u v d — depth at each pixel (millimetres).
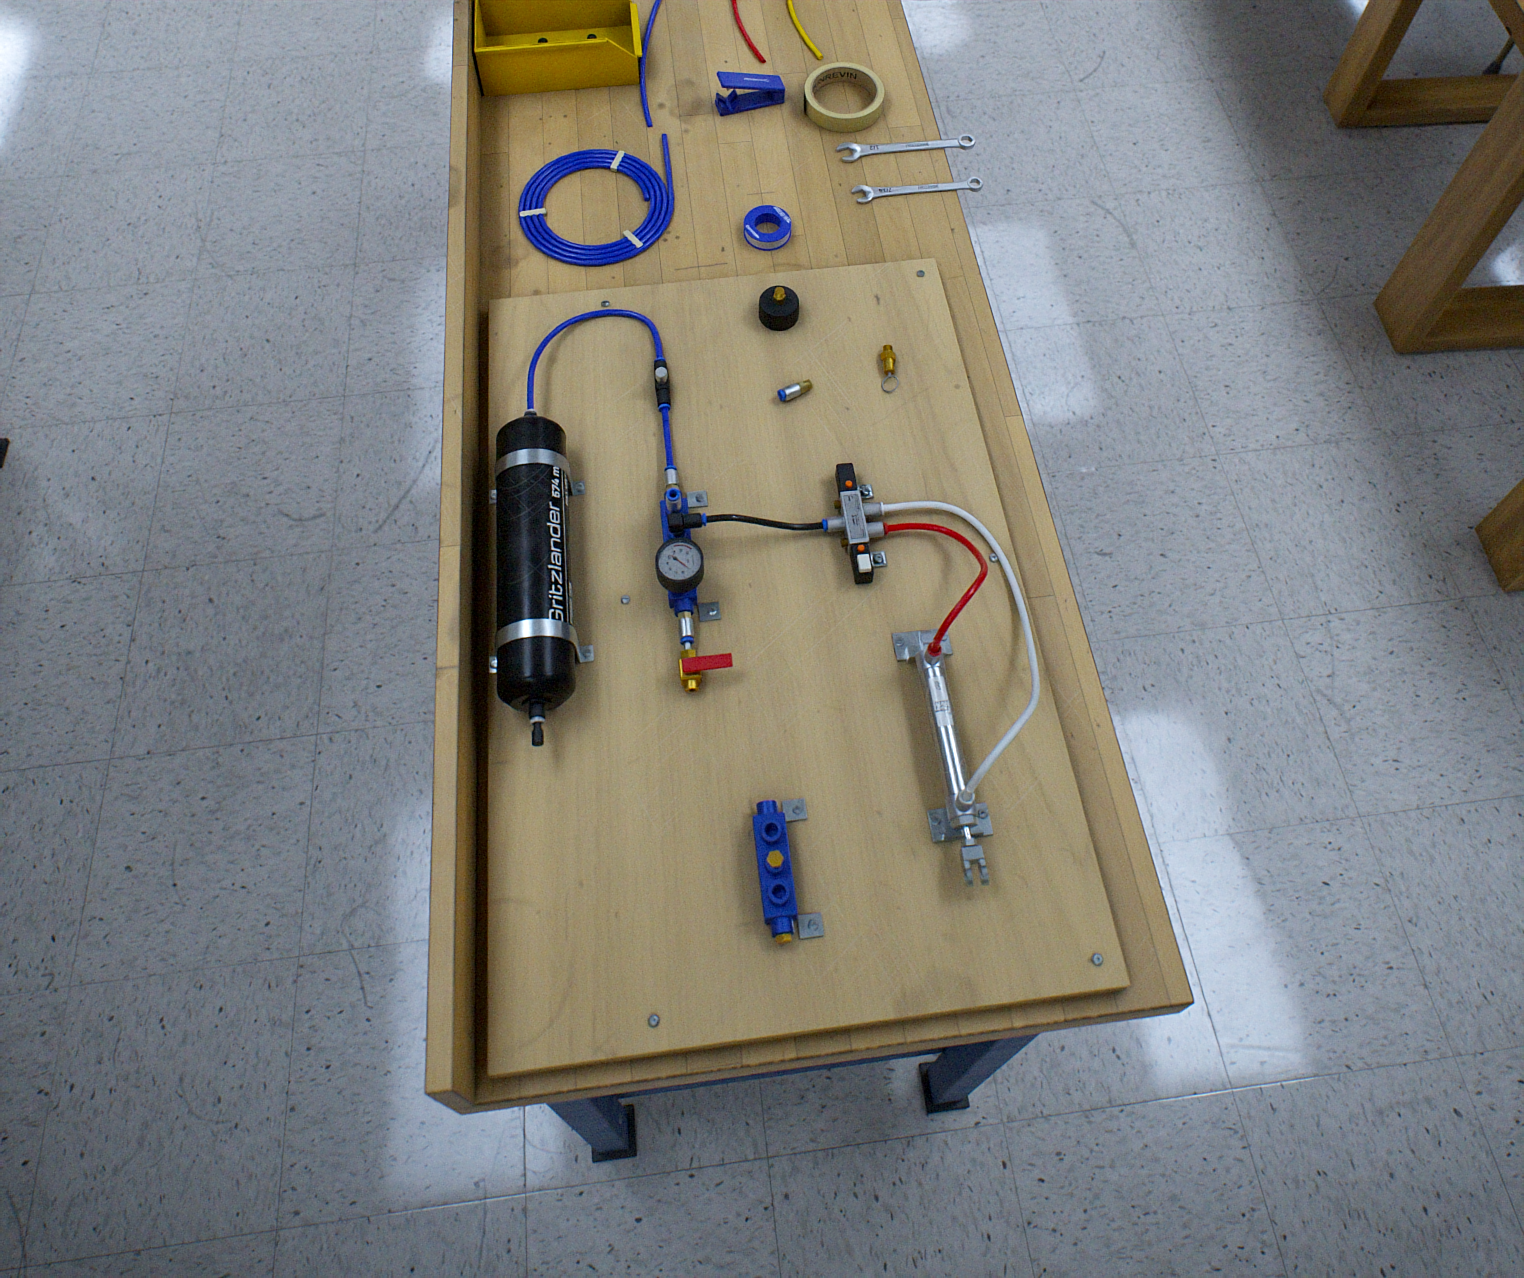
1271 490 2241
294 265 2537
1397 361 2407
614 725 1076
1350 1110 1686
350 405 2340
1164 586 2132
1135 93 2839
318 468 2261
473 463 1211
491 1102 929
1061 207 2636
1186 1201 1627
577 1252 1593
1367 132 2768
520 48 1497
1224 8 3012
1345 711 2006
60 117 2782
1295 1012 1755
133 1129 1669
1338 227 2606
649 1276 1579
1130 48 2927
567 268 1394
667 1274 1580
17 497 2225
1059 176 2688
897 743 1067
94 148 2727
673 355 1303
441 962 903
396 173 2687
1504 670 2047
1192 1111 1685
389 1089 1697
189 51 2910
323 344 2422
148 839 1885
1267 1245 1600
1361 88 2668
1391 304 2406
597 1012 947
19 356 2403
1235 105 2817
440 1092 857
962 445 1240
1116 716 2000
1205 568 2152
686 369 1293
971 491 1210
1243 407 2344
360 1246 1596
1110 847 1035
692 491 1209
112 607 2103
